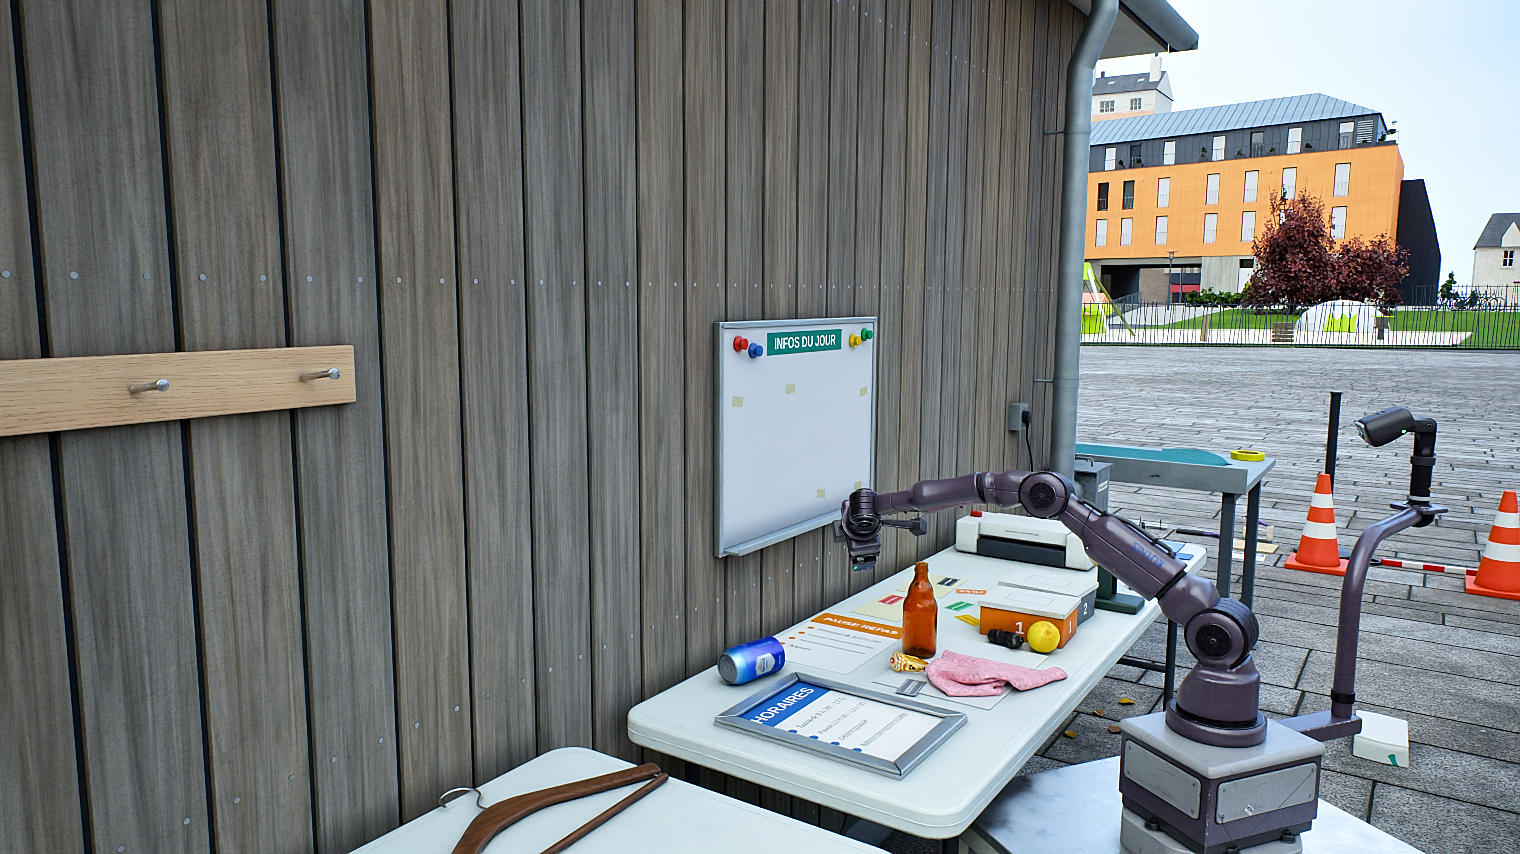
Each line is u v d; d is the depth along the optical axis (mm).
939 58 2591
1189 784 1339
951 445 2851
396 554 1338
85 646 1034
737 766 1560
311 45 1185
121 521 1053
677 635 1861
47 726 1011
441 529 1396
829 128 2172
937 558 2698
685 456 1845
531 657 1557
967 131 2778
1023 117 3117
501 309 1454
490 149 1415
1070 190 3221
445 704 1426
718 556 1928
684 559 1870
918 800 1411
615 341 1660
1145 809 1426
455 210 1380
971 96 2777
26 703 994
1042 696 1778
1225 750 1359
